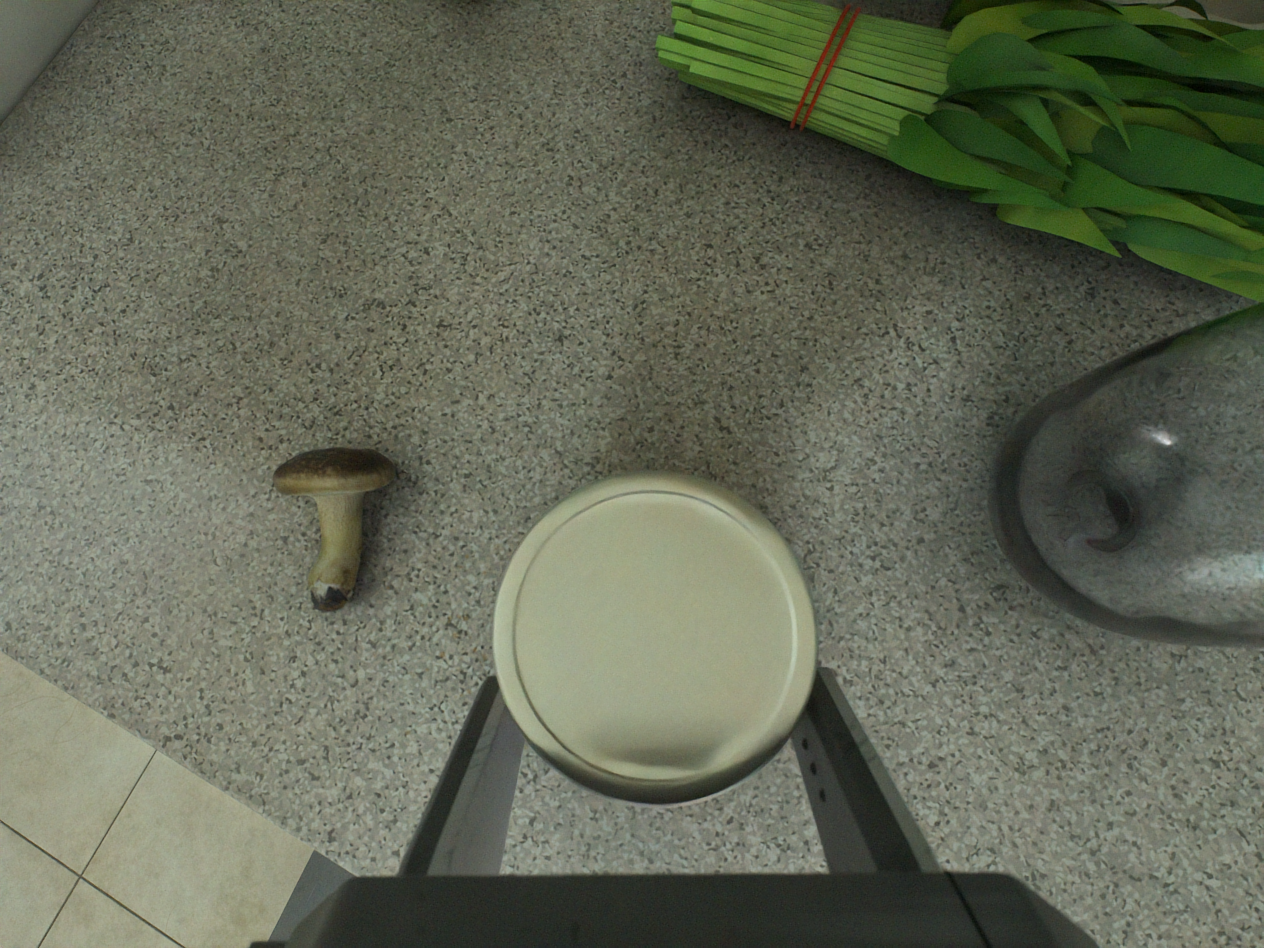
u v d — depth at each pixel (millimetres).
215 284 243
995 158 194
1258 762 183
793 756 191
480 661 204
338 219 246
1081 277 220
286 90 263
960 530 203
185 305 242
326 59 265
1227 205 183
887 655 196
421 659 205
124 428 232
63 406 236
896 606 199
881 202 232
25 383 239
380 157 252
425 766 198
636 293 230
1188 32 198
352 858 193
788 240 231
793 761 191
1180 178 178
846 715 119
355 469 191
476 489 217
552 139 248
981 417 211
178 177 256
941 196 231
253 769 201
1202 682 188
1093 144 187
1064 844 181
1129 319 216
